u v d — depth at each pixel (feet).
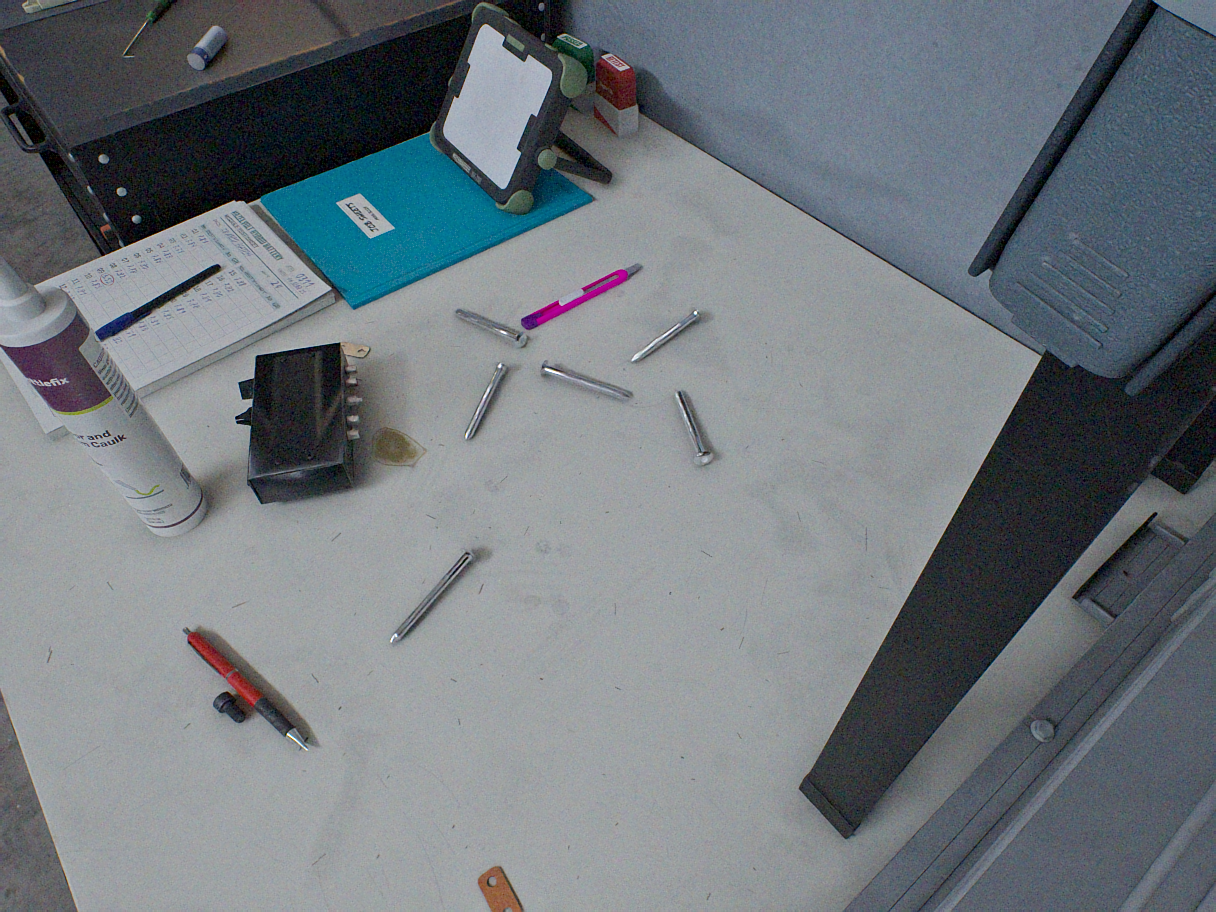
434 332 2.604
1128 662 1.763
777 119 2.937
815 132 2.830
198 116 2.828
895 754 1.305
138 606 1.996
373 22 3.056
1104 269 0.523
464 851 1.638
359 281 2.738
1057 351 0.607
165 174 2.875
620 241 2.891
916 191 2.627
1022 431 0.782
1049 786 1.242
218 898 1.590
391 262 2.800
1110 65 0.470
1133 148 0.473
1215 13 0.411
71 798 1.712
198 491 2.129
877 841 1.641
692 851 1.633
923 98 2.442
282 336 2.601
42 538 2.125
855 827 1.591
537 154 2.805
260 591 2.019
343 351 2.391
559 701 1.832
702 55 3.070
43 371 1.647
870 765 1.395
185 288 2.677
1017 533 0.854
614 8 3.327
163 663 1.901
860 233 2.900
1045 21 2.068
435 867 1.621
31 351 1.605
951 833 1.551
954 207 2.546
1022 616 0.912
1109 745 1.255
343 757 1.759
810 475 2.225
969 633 1.002
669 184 3.111
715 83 3.090
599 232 2.926
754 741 1.771
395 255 2.824
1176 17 0.426
